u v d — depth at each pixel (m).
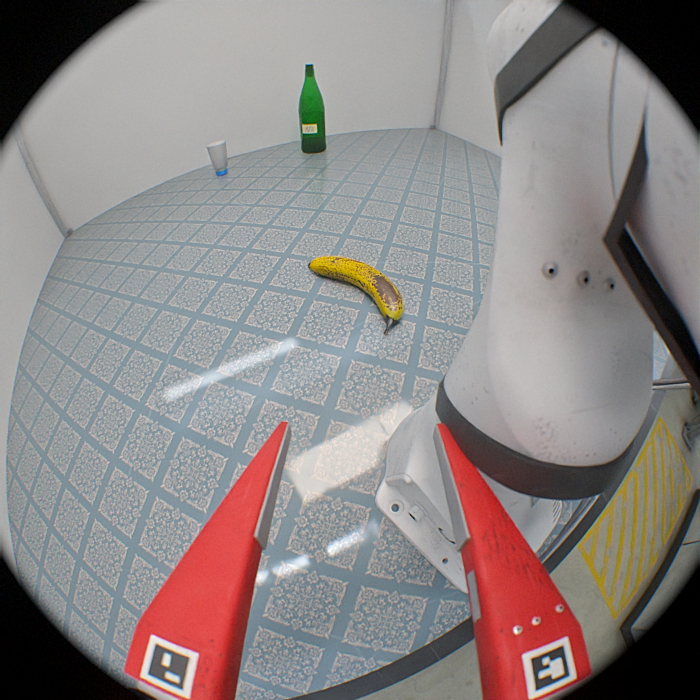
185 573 0.069
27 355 0.359
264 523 0.100
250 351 0.371
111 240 0.569
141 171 0.685
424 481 0.198
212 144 0.645
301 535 0.248
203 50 0.471
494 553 0.080
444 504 0.190
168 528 0.238
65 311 0.426
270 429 0.312
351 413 0.325
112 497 0.246
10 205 0.316
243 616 0.066
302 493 0.273
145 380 0.342
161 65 0.440
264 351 0.371
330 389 0.342
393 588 0.217
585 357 0.083
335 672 0.159
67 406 0.307
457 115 0.952
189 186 0.709
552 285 0.086
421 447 0.205
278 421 0.318
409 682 0.571
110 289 0.454
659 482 0.911
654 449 1.031
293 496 0.271
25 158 0.335
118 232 0.590
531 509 0.170
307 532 0.250
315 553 0.238
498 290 0.100
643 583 0.600
